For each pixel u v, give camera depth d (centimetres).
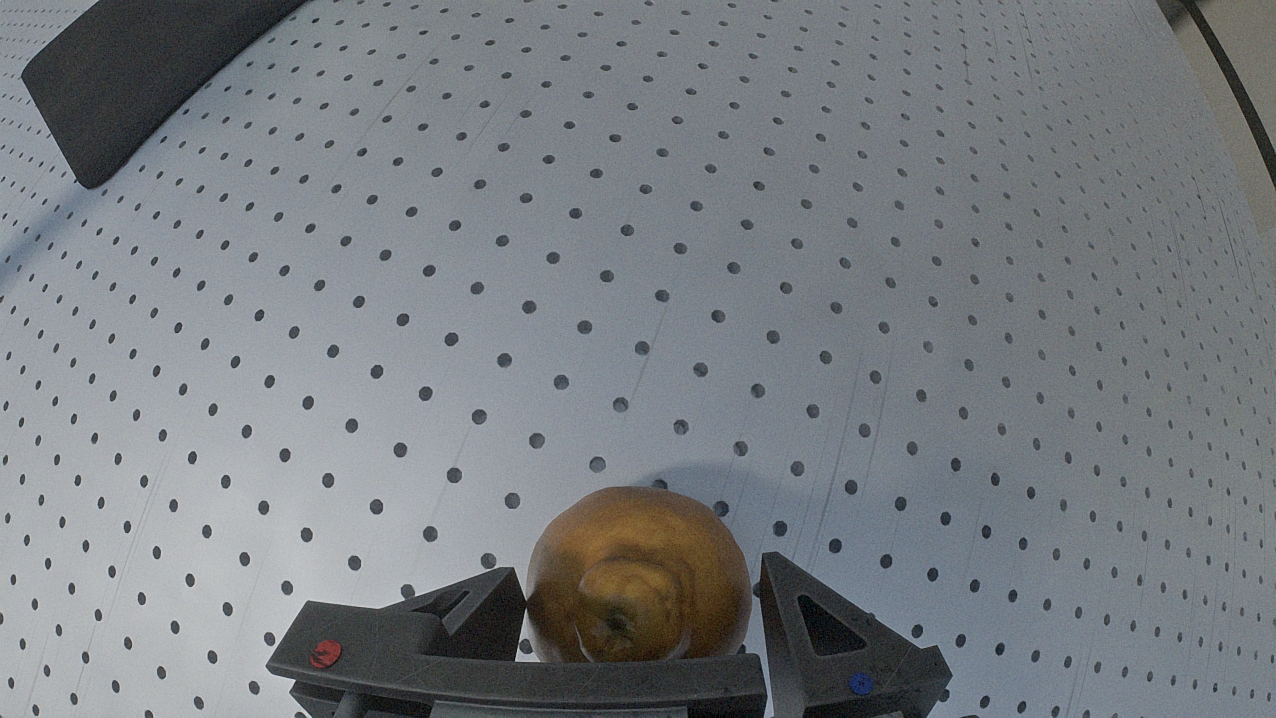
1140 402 19.8
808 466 18.2
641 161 22.2
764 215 21.6
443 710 6.0
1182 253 23.8
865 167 23.0
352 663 6.5
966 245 22.0
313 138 22.2
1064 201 23.8
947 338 20.2
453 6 25.9
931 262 21.5
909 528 17.5
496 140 22.3
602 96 23.5
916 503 17.9
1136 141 27.2
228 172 21.5
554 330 19.4
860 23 27.4
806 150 23.1
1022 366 20.0
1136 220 24.2
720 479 17.9
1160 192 25.6
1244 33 38.3
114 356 17.9
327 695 6.8
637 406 18.7
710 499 17.7
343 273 19.8
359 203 21.0
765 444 18.4
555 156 22.1
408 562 16.4
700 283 20.4
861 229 21.8
